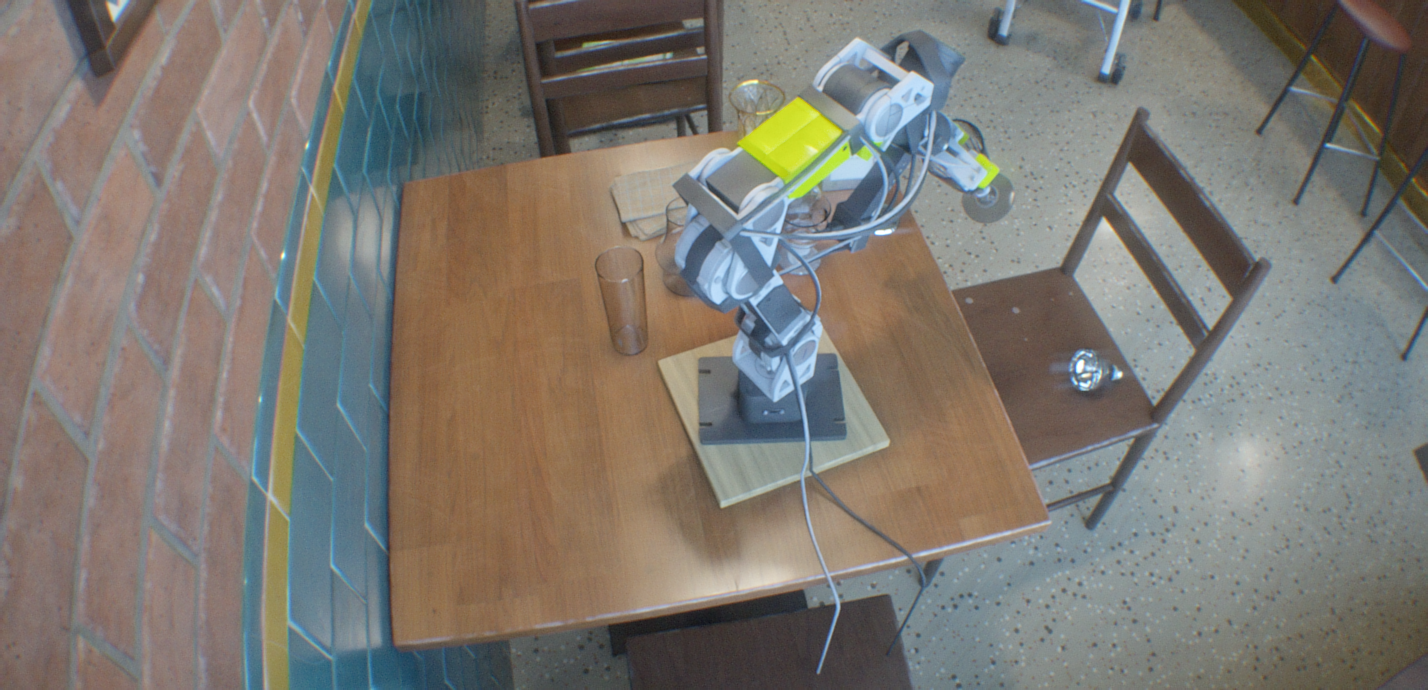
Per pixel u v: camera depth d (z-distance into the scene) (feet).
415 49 5.357
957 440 3.561
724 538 3.305
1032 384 4.885
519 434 3.591
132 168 1.617
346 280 3.347
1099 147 8.559
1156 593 5.584
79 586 1.175
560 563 3.238
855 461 3.508
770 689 3.849
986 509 3.362
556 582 3.190
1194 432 6.404
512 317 3.976
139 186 1.654
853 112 2.570
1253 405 6.547
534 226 4.337
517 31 9.889
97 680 1.126
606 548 3.279
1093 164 8.382
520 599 3.145
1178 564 5.711
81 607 1.156
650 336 3.903
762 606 5.607
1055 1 10.472
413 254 4.234
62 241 1.277
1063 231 7.771
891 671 3.890
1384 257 7.713
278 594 2.139
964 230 7.761
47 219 1.216
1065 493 6.116
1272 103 9.361
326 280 3.082
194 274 1.965
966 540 3.282
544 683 5.306
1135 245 4.679
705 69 5.727
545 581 3.192
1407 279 7.517
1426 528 5.635
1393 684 3.228
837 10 10.090
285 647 2.087
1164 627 5.418
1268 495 6.010
